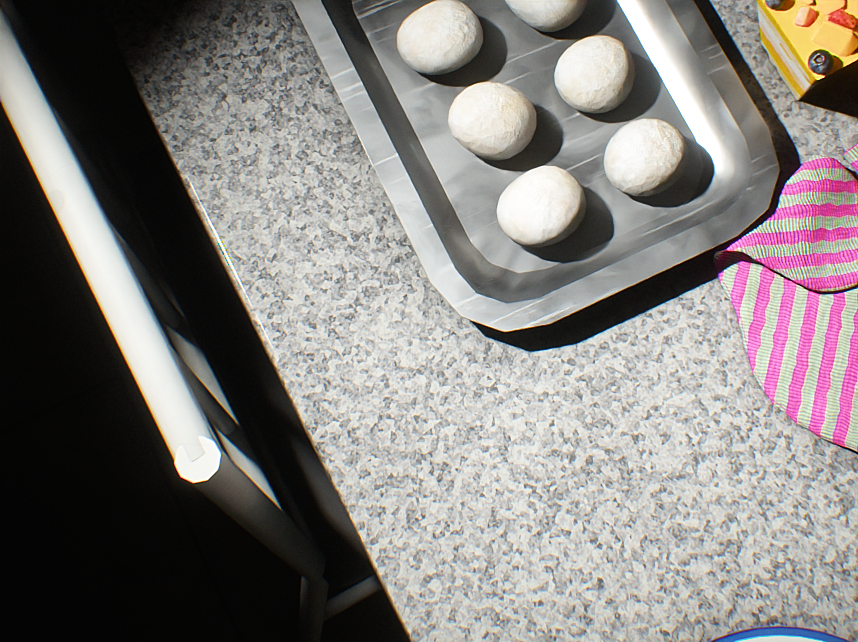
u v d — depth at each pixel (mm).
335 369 942
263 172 984
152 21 1016
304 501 1206
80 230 828
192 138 990
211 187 979
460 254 964
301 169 986
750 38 1033
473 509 917
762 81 1022
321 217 975
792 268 963
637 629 898
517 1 999
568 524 917
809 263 967
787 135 1010
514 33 1024
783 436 941
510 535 913
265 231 971
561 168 993
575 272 963
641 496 925
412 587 900
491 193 985
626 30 1029
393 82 1008
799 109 1017
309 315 953
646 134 966
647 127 970
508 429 935
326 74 1009
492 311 937
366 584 1422
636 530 918
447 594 900
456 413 937
